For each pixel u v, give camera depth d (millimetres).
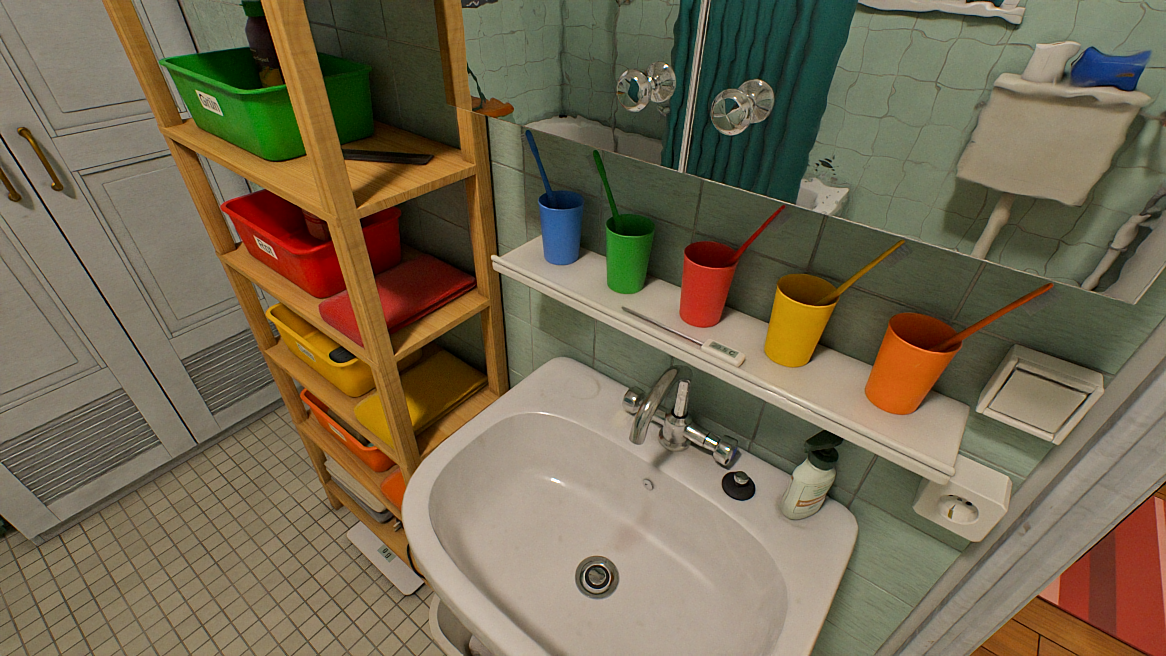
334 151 661
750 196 629
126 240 1429
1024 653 1398
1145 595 1522
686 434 801
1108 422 513
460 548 813
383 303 952
